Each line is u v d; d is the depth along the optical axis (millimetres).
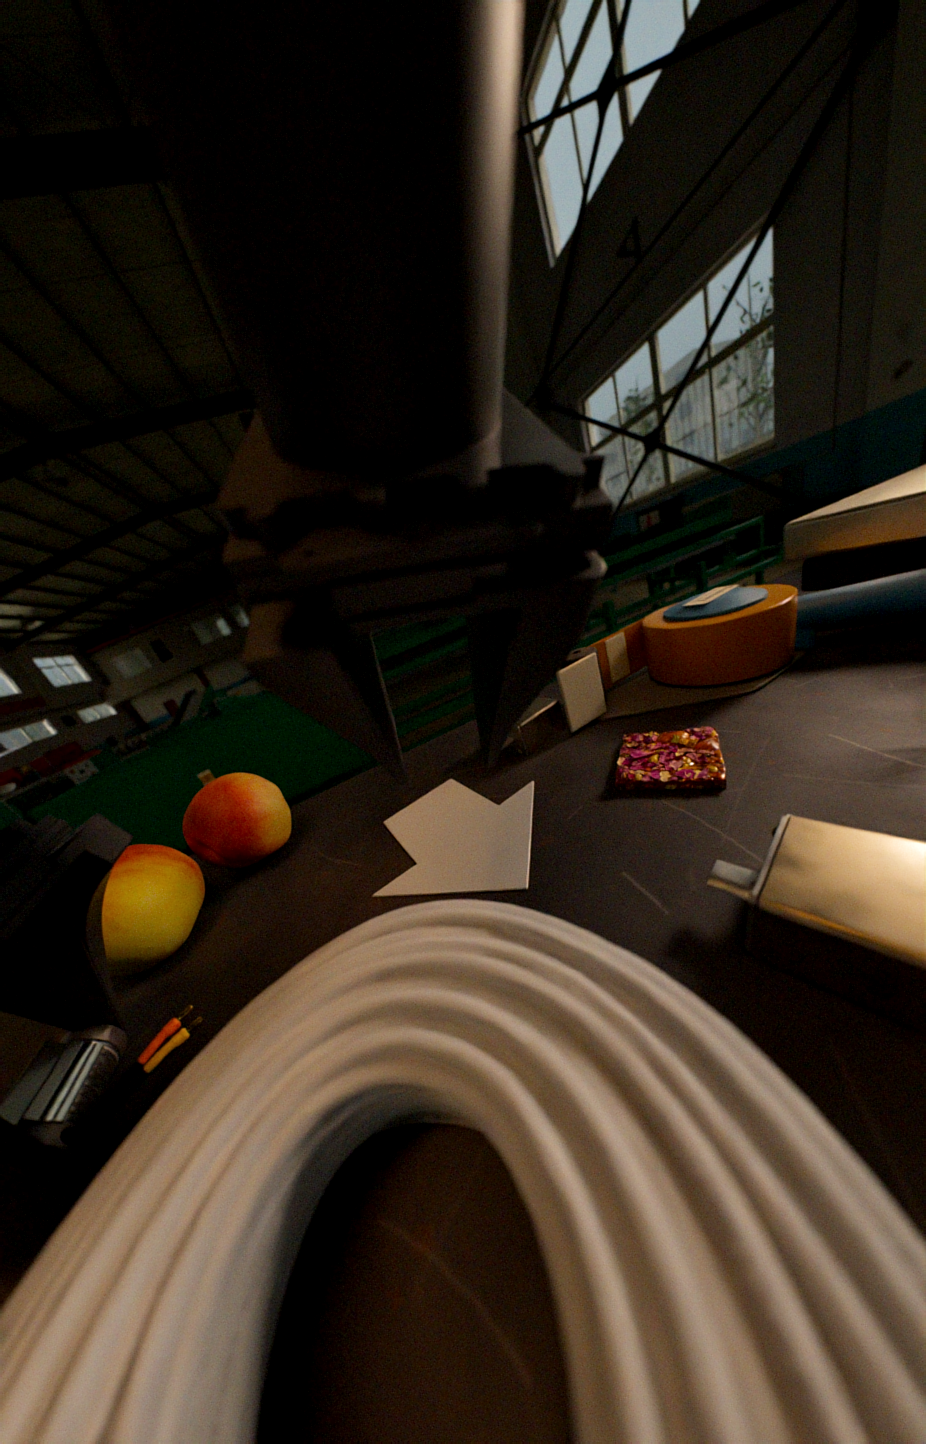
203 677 26897
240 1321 59
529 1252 74
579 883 161
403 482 63
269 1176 67
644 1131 51
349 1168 98
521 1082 63
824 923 85
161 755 1552
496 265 52
